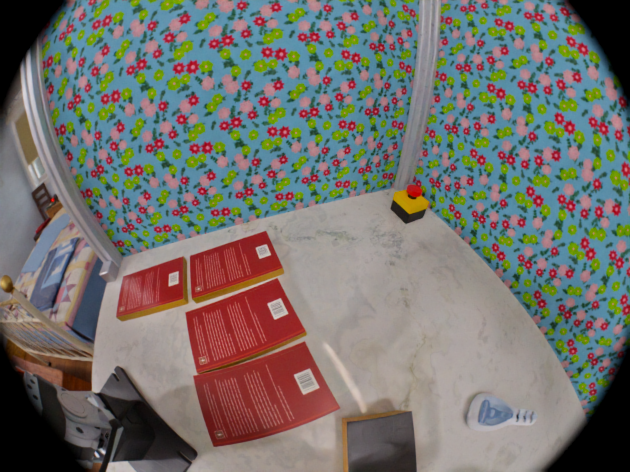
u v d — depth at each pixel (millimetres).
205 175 353
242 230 446
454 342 241
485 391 162
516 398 127
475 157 332
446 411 159
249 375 207
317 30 248
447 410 160
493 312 266
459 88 300
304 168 437
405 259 382
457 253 388
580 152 103
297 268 369
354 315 297
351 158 466
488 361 199
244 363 219
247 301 294
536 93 146
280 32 233
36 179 744
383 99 389
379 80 354
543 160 183
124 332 225
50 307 267
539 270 221
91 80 125
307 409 176
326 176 473
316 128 385
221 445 123
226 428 144
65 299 340
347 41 277
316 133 392
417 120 417
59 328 228
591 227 103
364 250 403
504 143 254
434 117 400
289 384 201
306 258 388
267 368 217
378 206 518
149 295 278
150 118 236
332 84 332
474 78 254
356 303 314
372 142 458
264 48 245
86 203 238
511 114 215
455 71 287
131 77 172
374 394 200
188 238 422
